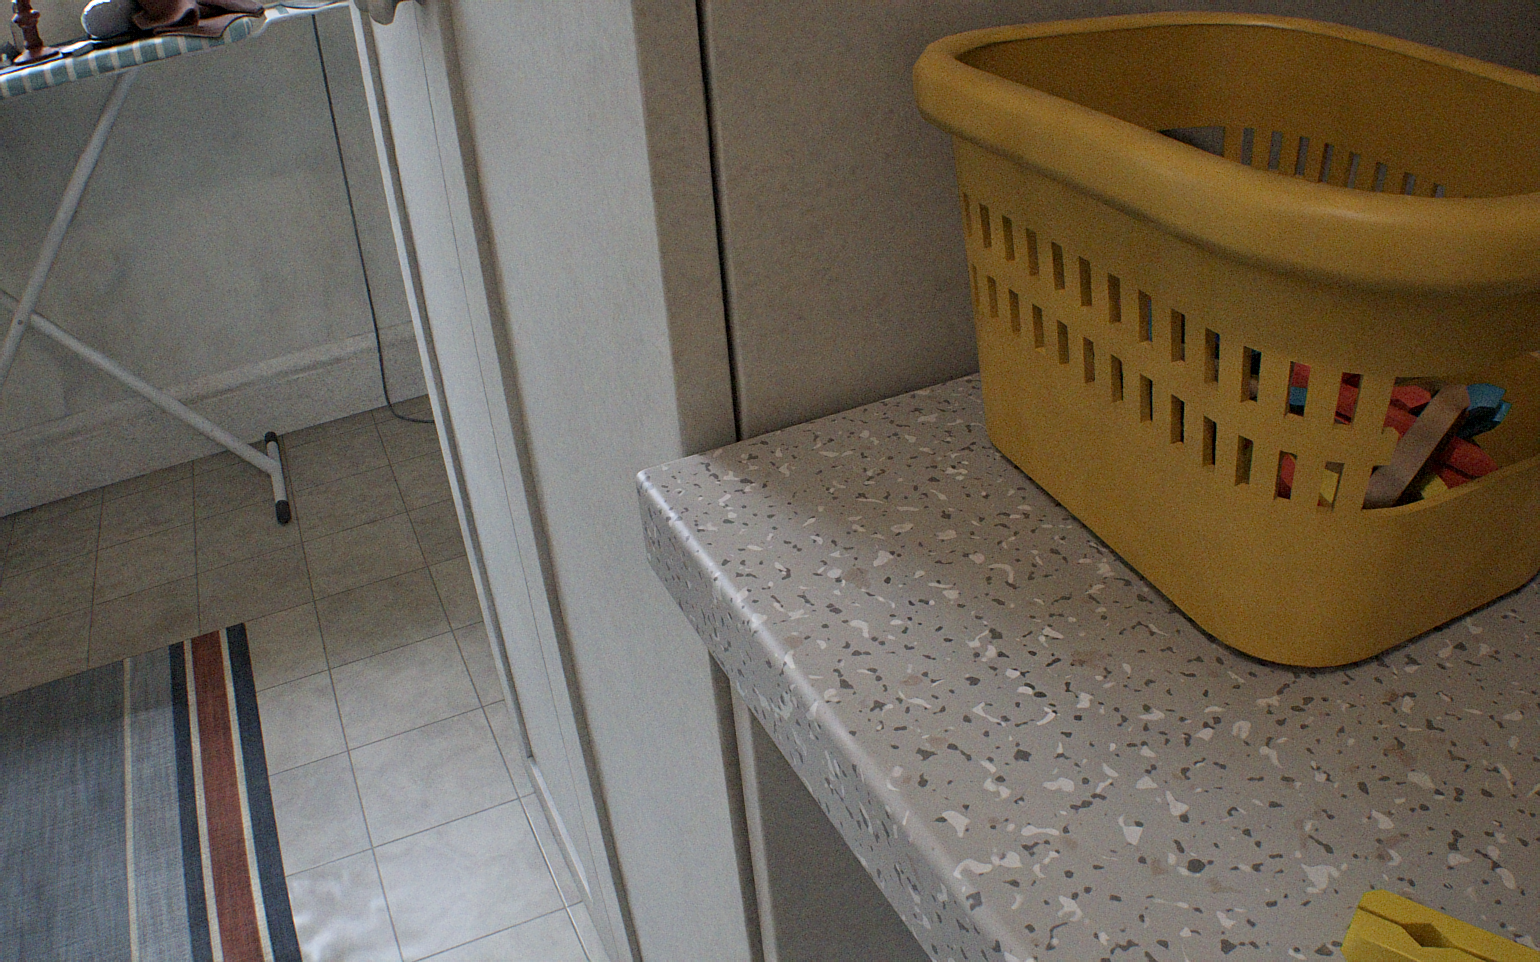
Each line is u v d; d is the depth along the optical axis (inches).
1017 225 11.94
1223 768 9.80
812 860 19.07
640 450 17.44
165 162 81.64
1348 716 10.18
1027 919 8.65
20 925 50.61
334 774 60.00
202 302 87.70
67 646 70.79
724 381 15.18
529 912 51.72
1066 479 12.97
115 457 88.88
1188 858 9.00
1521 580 11.25
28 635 72.02
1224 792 9.56
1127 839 9.24
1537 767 9.33
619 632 24.93
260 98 82.84
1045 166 10.31
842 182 14.50
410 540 79.44
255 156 84.63
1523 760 9.43
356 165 88.58
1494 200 7.67
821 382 15.75
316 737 62.57
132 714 64.48
